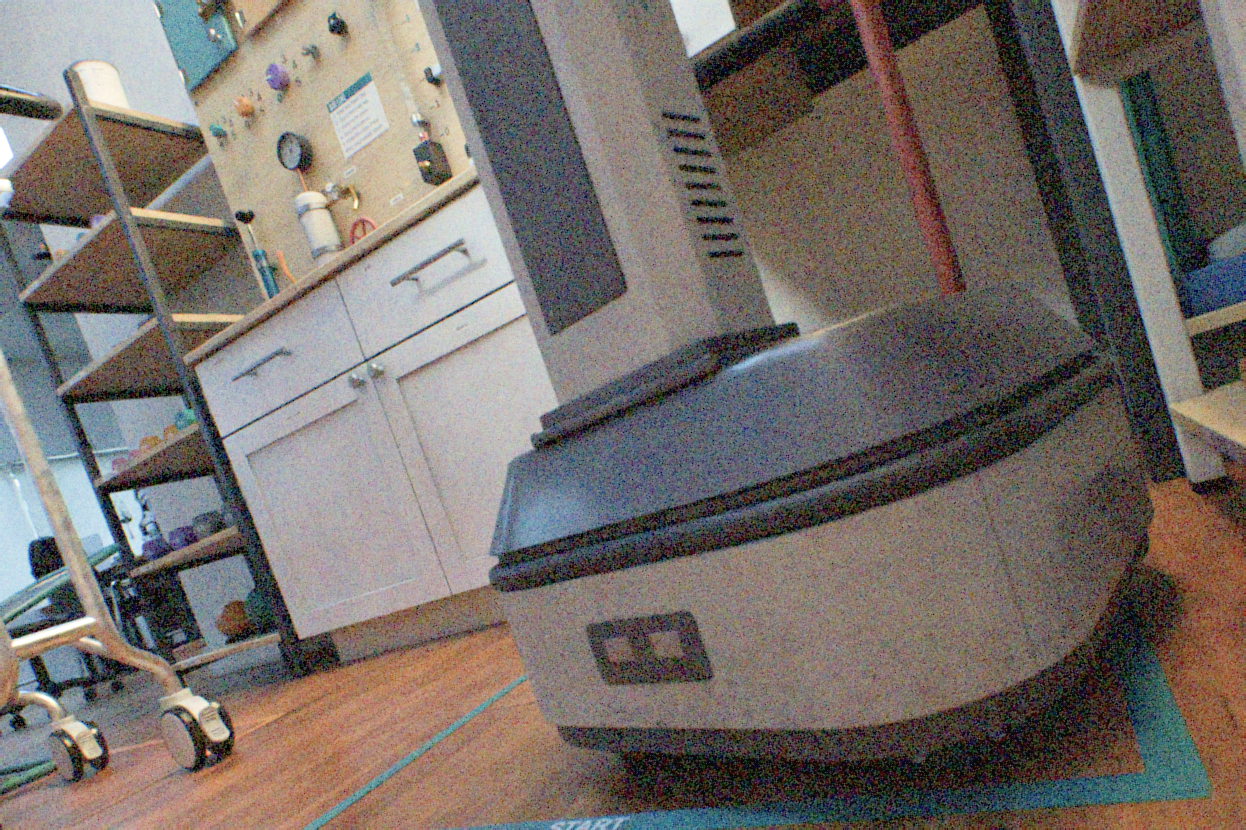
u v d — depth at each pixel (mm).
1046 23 823
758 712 420
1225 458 877
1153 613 536
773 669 404
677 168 454
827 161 1400
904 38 1260
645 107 443
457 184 1303
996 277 1321
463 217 1329
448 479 1484
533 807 577
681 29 976
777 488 385
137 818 982
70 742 1431
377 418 1521
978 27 1254
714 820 462
